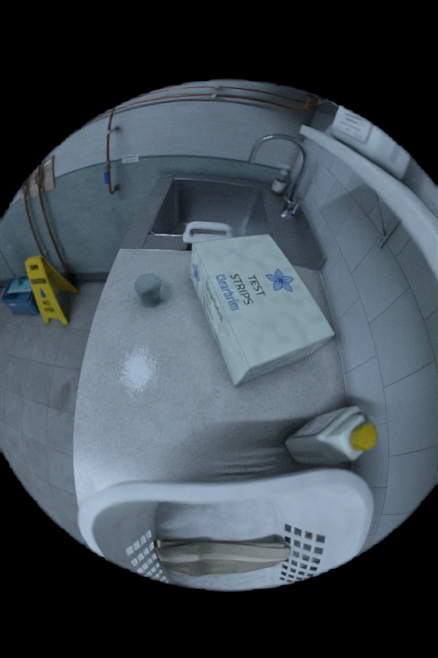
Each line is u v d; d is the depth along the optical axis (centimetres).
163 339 48.9
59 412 109.6
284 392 48.0
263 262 48.0
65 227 105.3
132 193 95.9
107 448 36.0
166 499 16.0
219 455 39.8
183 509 32.9
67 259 131.7
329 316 60.3
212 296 43.9
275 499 33.8
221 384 46.6
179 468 37.3
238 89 41.5
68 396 116.2
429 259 9.2
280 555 24.3
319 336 41.6
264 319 41.1
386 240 36.6
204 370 47.4
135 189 93.9
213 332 50.5
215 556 25.9
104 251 131.9
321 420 37.7
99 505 13.8
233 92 44.0
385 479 29.1
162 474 36.0
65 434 104.3
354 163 15.0
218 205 99.7
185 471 37.2
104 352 44.9
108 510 14.9
